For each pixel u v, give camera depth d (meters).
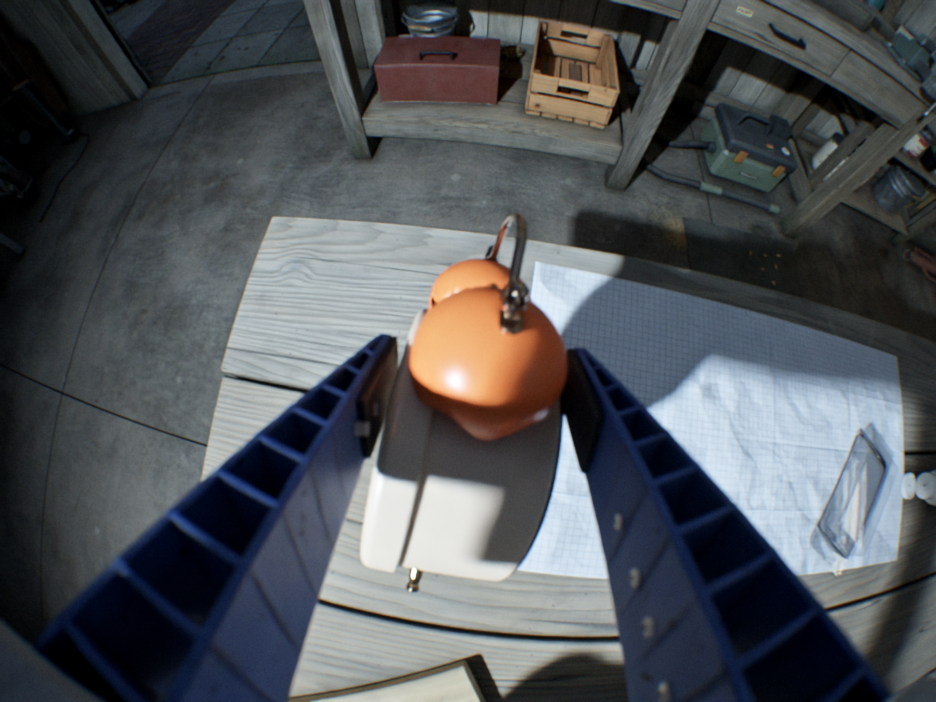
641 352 0.269
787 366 0.266
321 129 1.418
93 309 1.191
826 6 0.480
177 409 1.083
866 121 0.841
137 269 1.239
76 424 1.052
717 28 0.639
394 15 1.182
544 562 0.229
